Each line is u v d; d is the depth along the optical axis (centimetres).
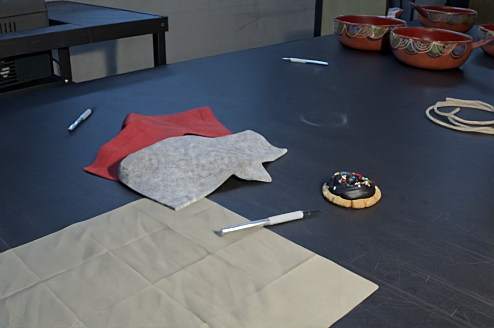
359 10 367.6
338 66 126.7
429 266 49.9
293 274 48.3
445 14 173.5
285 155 74.7
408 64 127.6
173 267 49.0
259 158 70.3
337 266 49.6
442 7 191.1
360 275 48.5
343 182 62.5
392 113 93.5
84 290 45.5
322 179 67.6
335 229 56.1
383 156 75.0
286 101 98.9
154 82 110.3
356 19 157.2
